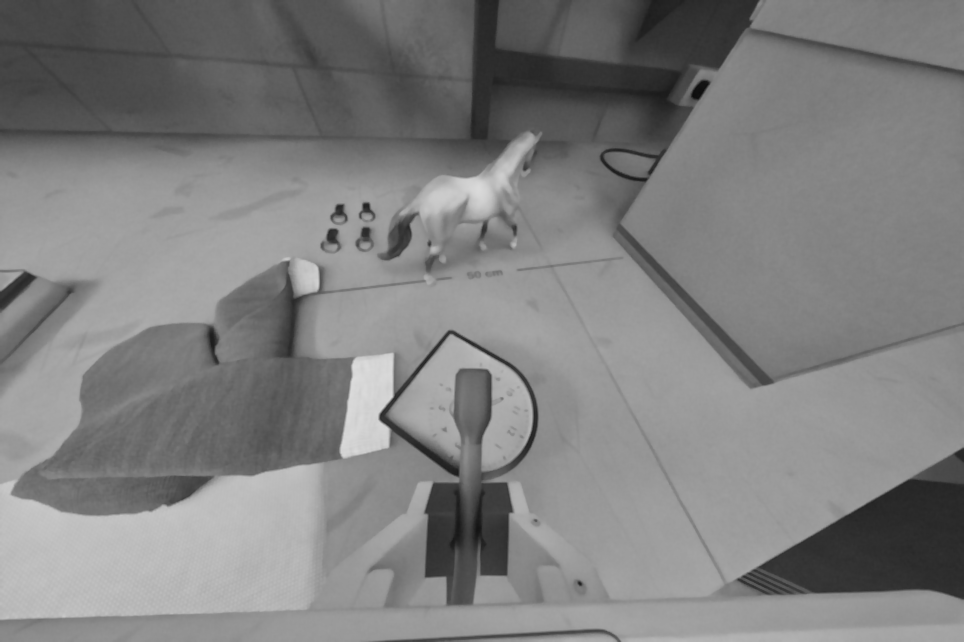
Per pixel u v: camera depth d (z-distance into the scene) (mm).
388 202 420
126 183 373
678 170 312
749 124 242
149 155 422
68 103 453
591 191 527
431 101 586
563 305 328
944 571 460
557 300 332
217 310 239
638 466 224
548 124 695
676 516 205
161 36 420
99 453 152
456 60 539
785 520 213
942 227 164
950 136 156
